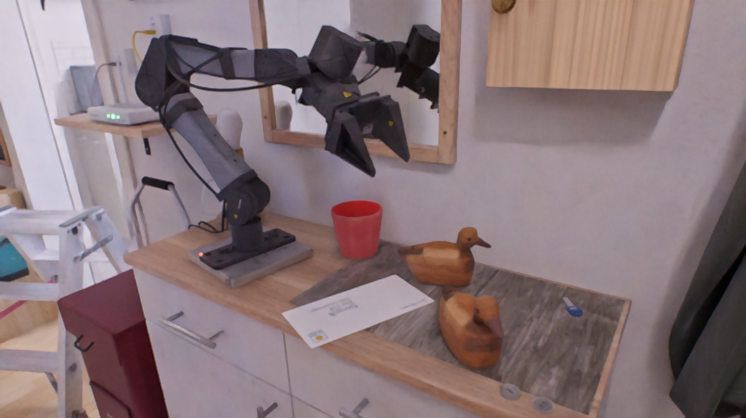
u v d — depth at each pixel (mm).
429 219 968
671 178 697
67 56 3336
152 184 1371
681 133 672
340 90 760
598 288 812
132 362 1244
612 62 618
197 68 771
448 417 620
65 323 1366
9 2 2013
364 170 725
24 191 2233
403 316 746
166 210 1560
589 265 808
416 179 955
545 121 774
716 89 633
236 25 1109
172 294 959
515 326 710
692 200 690
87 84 3253
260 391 879
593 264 803
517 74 692
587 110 733
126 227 3468
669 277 741
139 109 1146
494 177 857
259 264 901
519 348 660
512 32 678
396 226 1024
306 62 758
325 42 746
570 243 815
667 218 716
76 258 1685
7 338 2330
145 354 1267
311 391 783
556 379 599
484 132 841
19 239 1907
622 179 735
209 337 927
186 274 912
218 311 875
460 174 895
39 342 2308
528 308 754
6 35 2025
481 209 893
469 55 812
